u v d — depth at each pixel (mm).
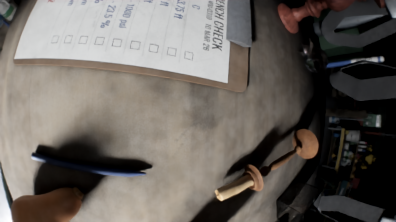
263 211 221
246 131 187
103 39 111
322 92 312
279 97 216
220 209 177
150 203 138
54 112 96
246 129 187
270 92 206
